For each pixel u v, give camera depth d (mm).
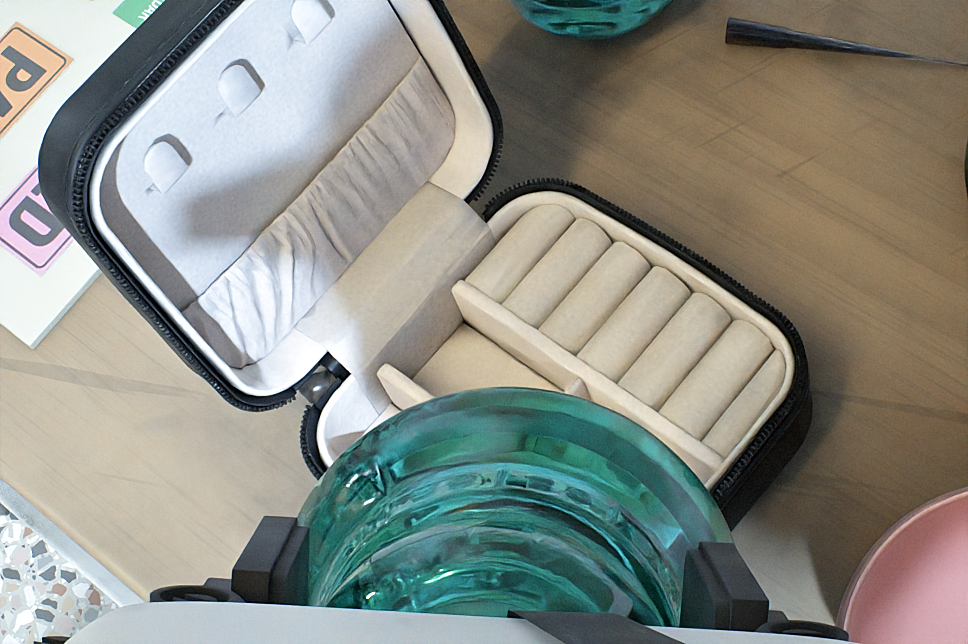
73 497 478
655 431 425
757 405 421
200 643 179
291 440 473
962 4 495
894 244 465
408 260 448
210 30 379
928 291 456
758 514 438
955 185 469
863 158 478
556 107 505
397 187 453
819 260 467
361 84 434
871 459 439
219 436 478
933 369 446
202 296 422
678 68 503
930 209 467
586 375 434
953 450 435
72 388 494
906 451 438
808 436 445
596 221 454
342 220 441
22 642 1303
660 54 507
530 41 518
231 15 382
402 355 455
